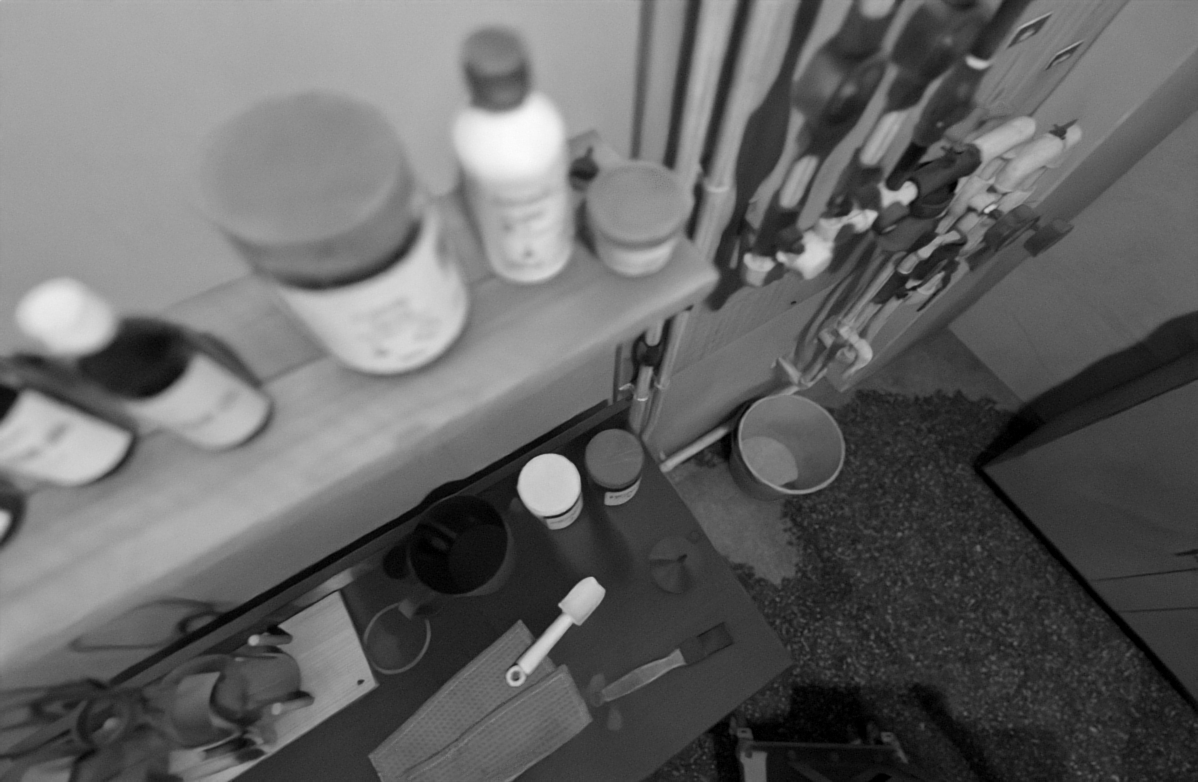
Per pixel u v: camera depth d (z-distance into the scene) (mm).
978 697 1463
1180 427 1111
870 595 1557
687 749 1406
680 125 451
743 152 533
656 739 669
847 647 1504
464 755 658
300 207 229
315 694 674
